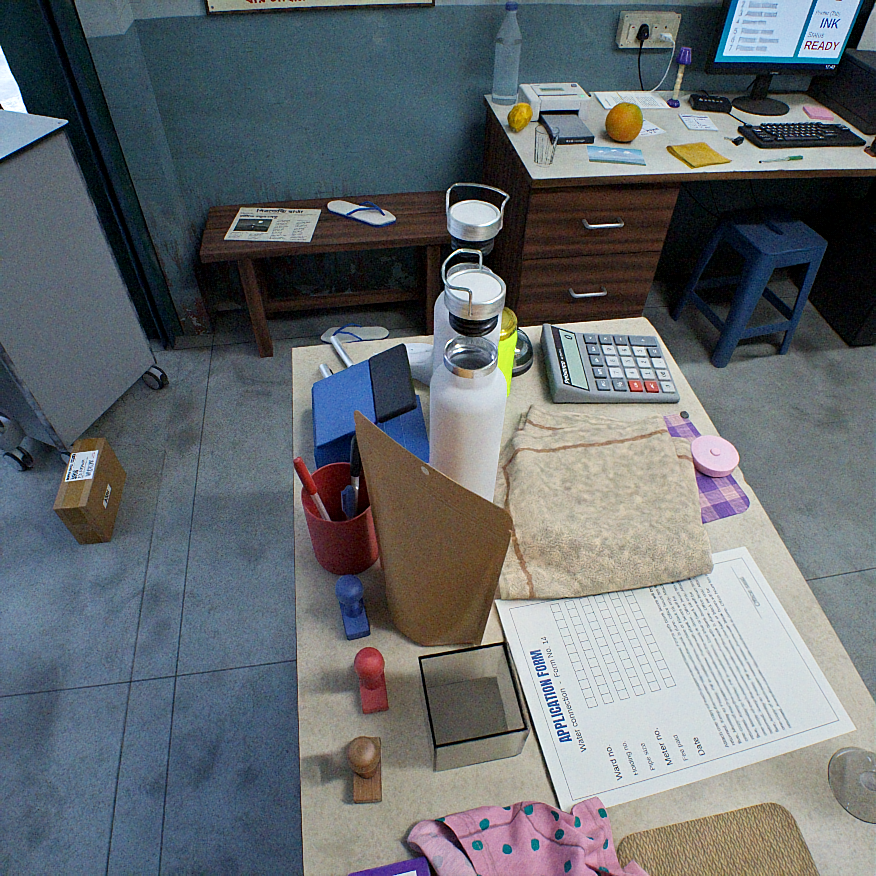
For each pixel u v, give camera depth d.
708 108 1.877
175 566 1.662
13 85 4.821
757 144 1.716
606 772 0.542
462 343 0.582
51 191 1.514
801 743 0.560
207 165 1.987
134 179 1.844
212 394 2.097
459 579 0.526
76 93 1.619
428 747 0.556
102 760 1.333
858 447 1.996
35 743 1.350
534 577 0.653
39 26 1.514
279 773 1.331
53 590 1.603
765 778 0.541
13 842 1.217
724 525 0.722
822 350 2.321
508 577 0.654
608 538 0.658
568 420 0.799
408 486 0.505
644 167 1.607
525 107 1.688
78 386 1.784
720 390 2.160
